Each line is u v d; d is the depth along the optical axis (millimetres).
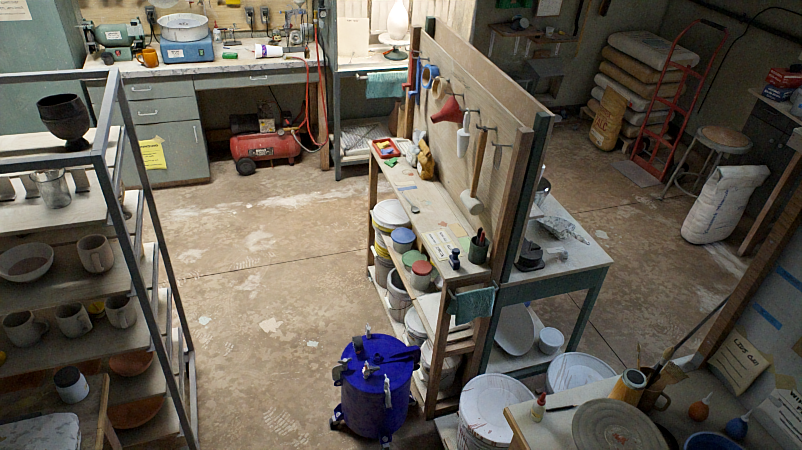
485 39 4370
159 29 3526
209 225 3451
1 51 2984
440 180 2389
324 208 3680
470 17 3593
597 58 4856
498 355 2565
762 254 1507
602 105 4497
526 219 1859
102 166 1300
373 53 3730
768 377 1589
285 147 3936
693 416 1617
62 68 3133
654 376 1627
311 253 3301
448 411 2486
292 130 3863
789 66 3830
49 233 1727
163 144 3511
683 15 4618
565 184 4132
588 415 1483
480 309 1956
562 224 2326
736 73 4228
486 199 1979
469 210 1959
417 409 2484
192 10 3523
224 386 2513
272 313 2892
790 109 3384
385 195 3853
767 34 3947
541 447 1531
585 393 1688
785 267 1488
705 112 4553
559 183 4138
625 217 3832
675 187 4204
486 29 4320
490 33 4353
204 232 3393
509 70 4625
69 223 1374
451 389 2477
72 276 1582
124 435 1984
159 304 2175
